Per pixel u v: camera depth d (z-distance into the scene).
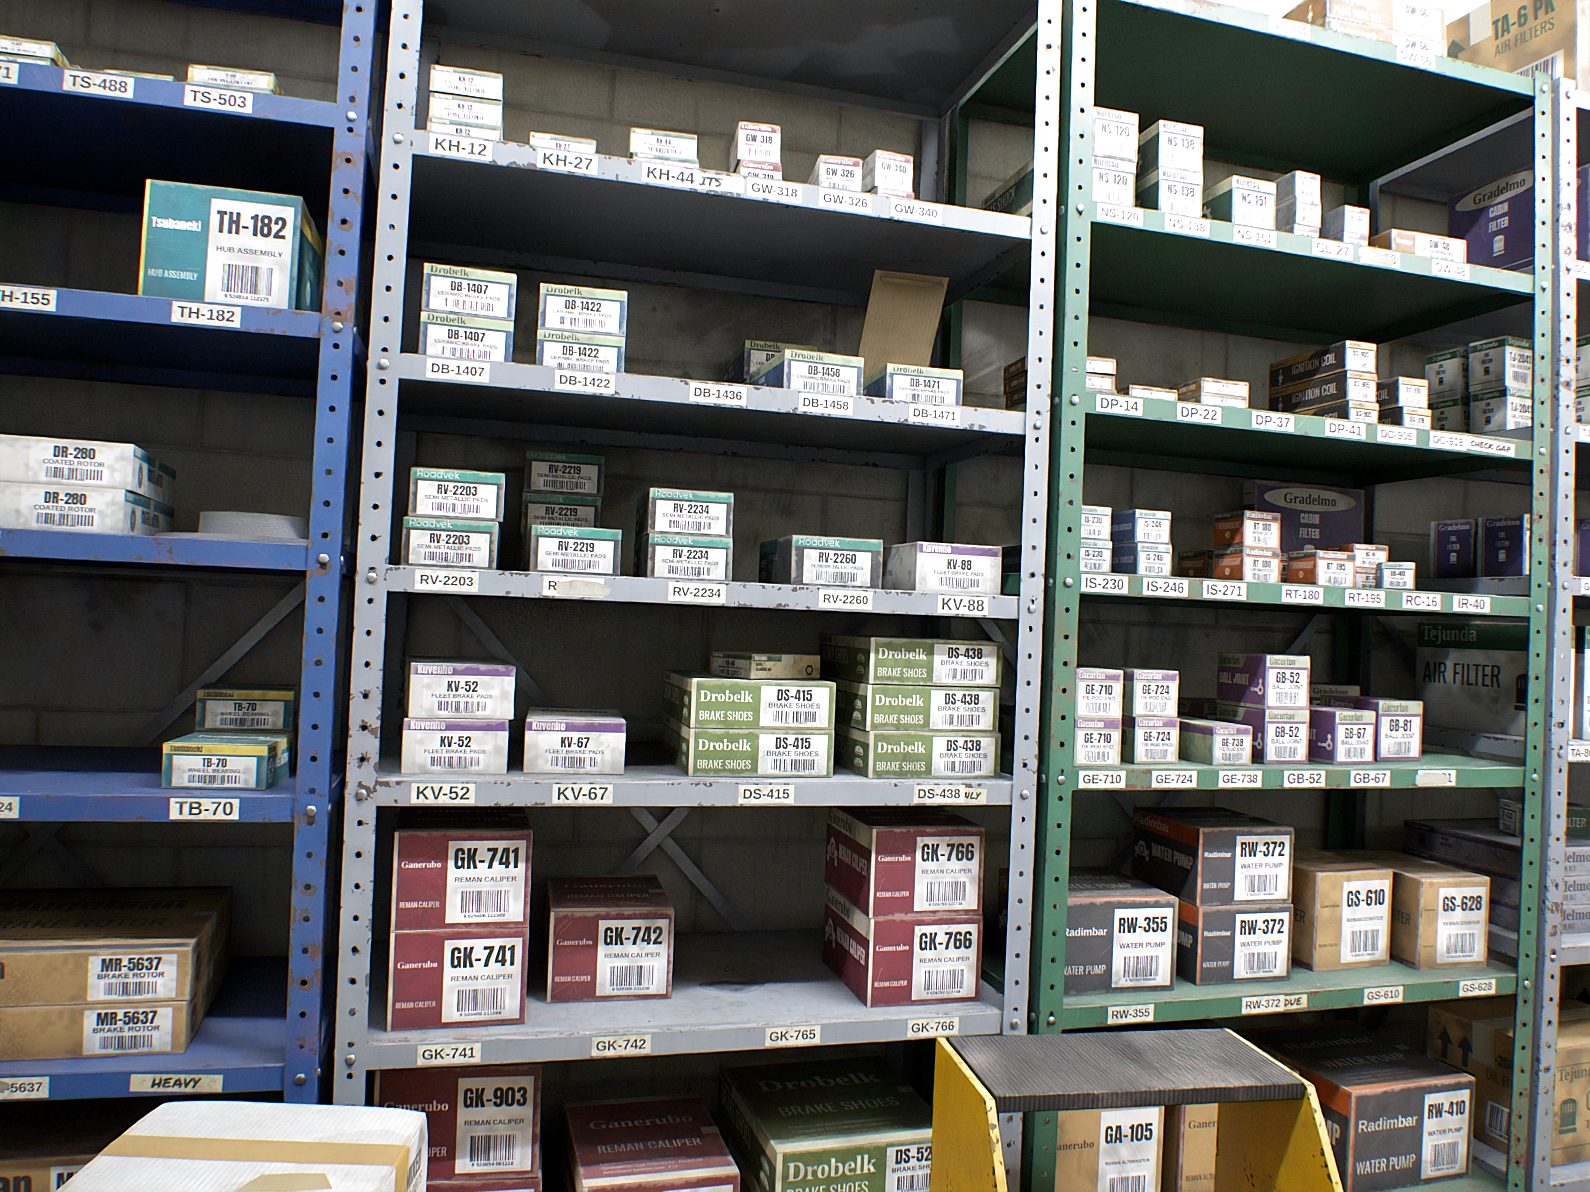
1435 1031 2.150
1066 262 1.653
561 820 1.909
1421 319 2.166
